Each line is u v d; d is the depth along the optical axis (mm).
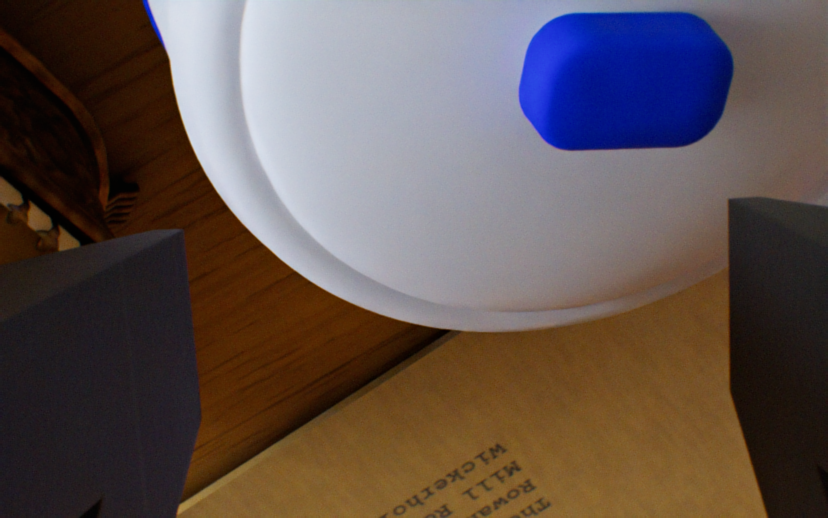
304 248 241
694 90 223
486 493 443
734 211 108
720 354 438
